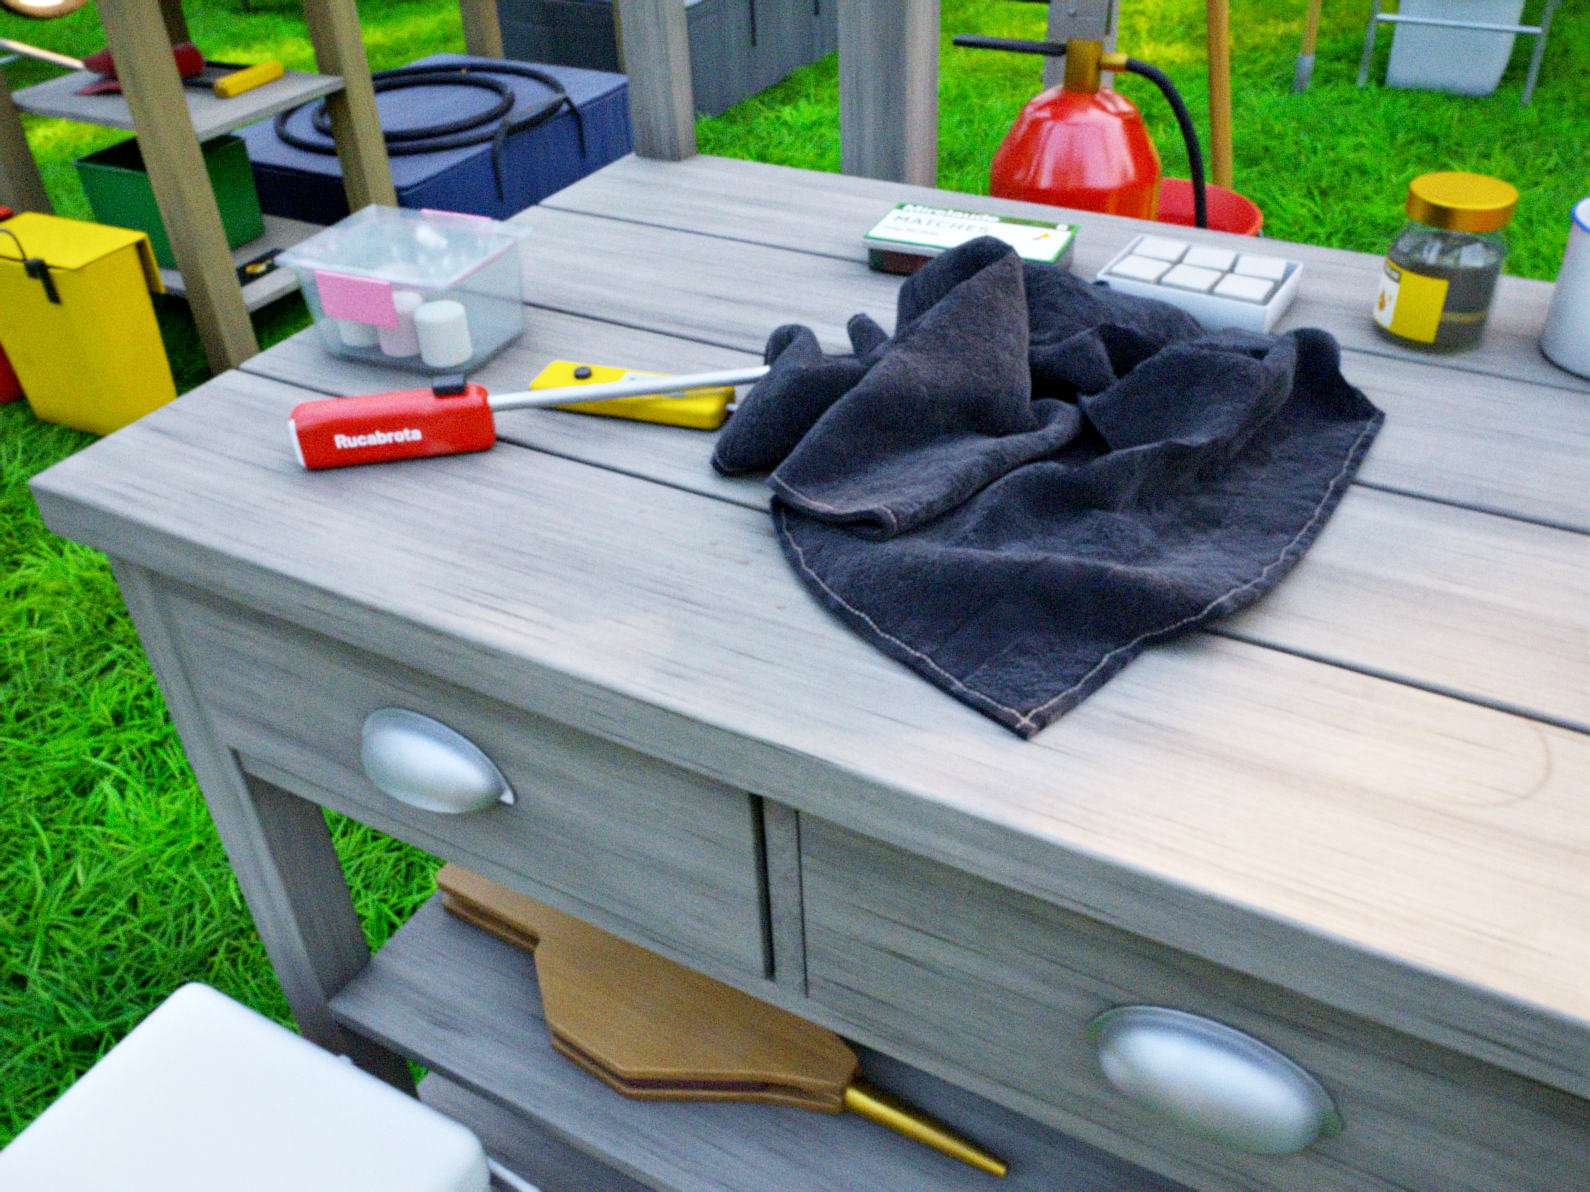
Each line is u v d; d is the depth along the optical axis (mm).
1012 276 702
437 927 1047
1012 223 909
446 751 701
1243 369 650
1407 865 481
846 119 1266
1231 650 581
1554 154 3202
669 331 857
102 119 2487
